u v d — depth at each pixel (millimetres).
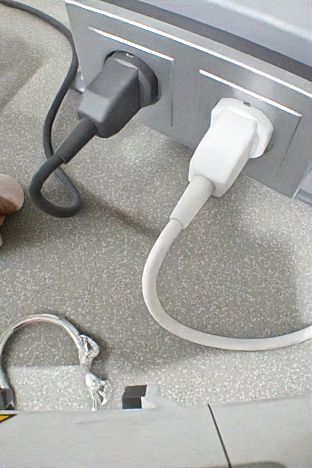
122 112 214
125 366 218
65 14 354
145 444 93
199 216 257
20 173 276
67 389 213
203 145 187
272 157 212
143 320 229
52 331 228
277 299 232
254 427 96
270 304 231
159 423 104
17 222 259
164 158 277
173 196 264
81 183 270
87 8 196
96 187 269
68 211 224
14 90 312
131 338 225
